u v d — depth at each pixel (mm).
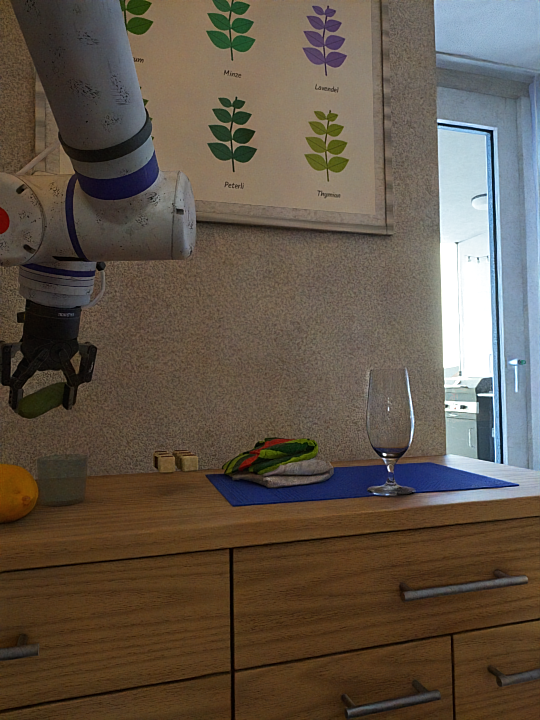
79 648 627
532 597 811
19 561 607
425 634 757
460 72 2583
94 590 635
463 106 2597
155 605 654
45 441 1044
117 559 639
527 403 2645
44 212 597
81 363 866
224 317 1155
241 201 1161
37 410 795
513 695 794
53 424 1049
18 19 455
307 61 1219
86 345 849
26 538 624
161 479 1002
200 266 1145
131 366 1096
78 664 626
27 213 591
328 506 763
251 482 944
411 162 1304
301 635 705
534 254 2664
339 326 1232
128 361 1094
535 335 2645
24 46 1063
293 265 1206
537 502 814
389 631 741
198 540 666
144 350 1105
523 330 2662
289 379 1192
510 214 2650
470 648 777
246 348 1167
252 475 917
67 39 451
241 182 1163
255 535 687
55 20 439
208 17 1157
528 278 2647
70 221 606
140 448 1094
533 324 2644
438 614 764
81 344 846
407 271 1289
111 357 1085
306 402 1201
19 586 612
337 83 1239
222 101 1158
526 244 2653
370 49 1267
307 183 1207
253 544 686
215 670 671
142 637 648
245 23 1181
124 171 557
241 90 1171
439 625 764
